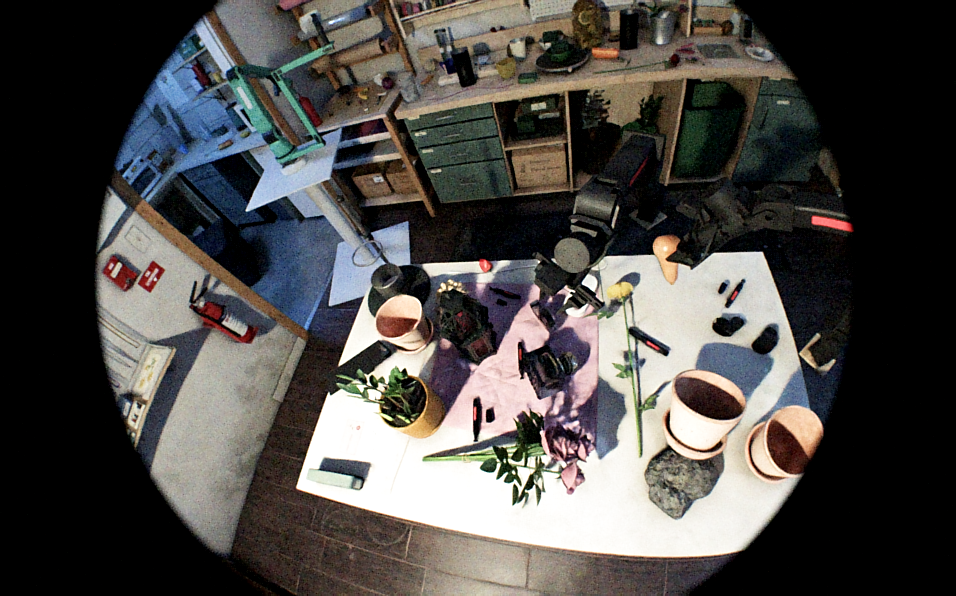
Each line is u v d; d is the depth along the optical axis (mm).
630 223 2124
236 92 1470
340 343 2174
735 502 564
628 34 1619
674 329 807
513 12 1939
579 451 605
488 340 834
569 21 1910
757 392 669
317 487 802
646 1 1714
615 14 1824
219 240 2601
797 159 1722
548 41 1904
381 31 2136
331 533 1496
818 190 1871
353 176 2601
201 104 2754
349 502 763
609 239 553
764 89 1462
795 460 530
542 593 1172
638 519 604
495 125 1958
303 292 2562
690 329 796
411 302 939
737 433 637
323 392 1987
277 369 2012
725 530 540
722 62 1432
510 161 2311
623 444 693
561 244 537
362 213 2774
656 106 1917
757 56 1372
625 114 2359
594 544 599
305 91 2239
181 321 1453
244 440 1742
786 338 711
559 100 2296
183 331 1461
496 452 616
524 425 687
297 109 1556
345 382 828
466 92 1841
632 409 730
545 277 577
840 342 555
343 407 920
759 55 1386
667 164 2002
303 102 2015
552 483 686
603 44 1814
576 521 632
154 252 1332
